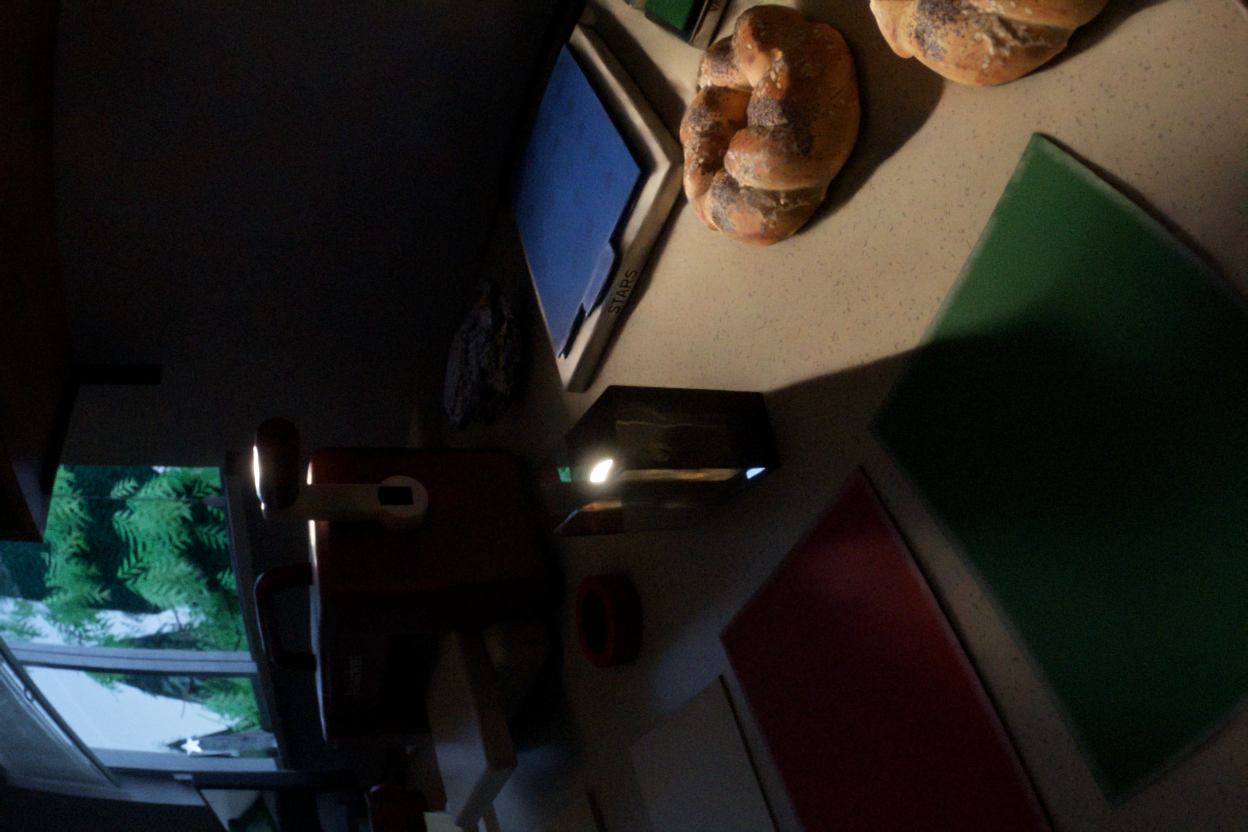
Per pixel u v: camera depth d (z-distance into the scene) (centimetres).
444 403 50.5
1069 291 15.1
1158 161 12.3
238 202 51.0
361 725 52.1
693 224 31.1
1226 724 10.2
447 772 48.7
